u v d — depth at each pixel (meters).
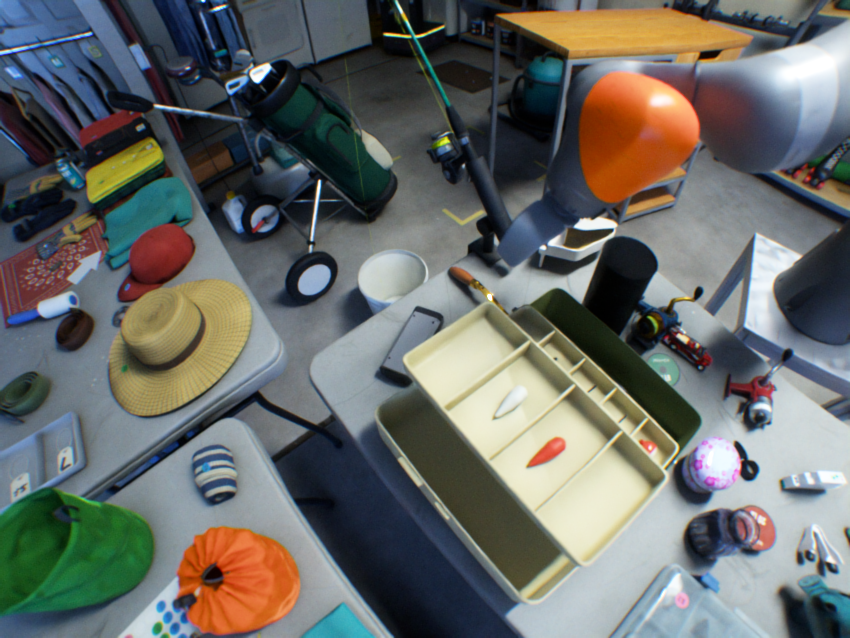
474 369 0.534
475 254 0.917
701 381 0.706
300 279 1.660
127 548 0.499
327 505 1.248
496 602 0.522
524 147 2.459
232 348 0.789
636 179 0.397
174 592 0.524
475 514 0.577
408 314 0.831
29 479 0.628
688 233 1.980
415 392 0.646
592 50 1.132
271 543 0.520
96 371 0.780
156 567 0.546
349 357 0.779
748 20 1.931
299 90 1.303
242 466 0.658
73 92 1.677
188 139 2.920
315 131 1.439
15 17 2.446
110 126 1.403
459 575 1.156
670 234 1.976
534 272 0.880
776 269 0.880
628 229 2.000
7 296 0.949
